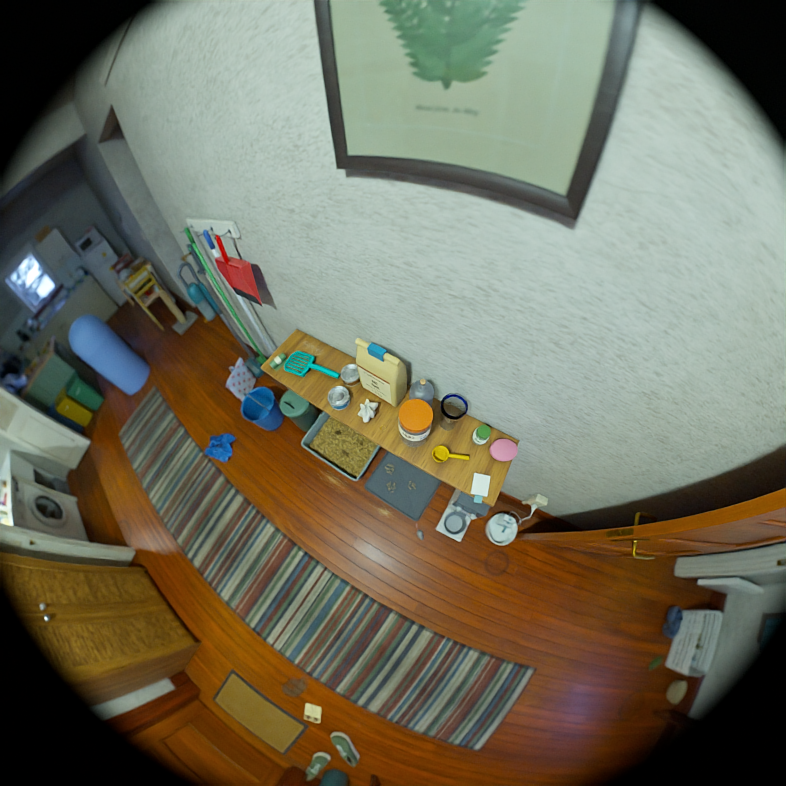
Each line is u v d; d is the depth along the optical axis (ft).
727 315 0.703
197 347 7.765
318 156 1.400
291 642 3.495
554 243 1.161
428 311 2.153
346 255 2.115
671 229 0.698
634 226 0.821
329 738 2.194
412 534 4.874
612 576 3.891
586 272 1.165
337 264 2.270
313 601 4.049
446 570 4.444
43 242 4.246
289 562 4.470
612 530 2.124
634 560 3.974
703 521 1.025
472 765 1.693
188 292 4.205
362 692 2.952
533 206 1.073
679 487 1.755
